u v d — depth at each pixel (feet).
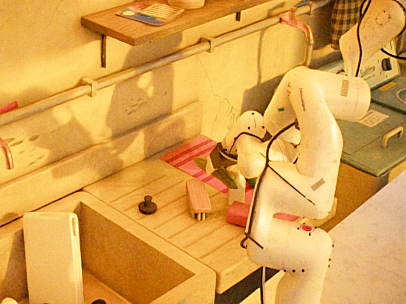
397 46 11.214
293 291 5.305
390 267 6.752
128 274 7.044
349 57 6.504
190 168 7.836
